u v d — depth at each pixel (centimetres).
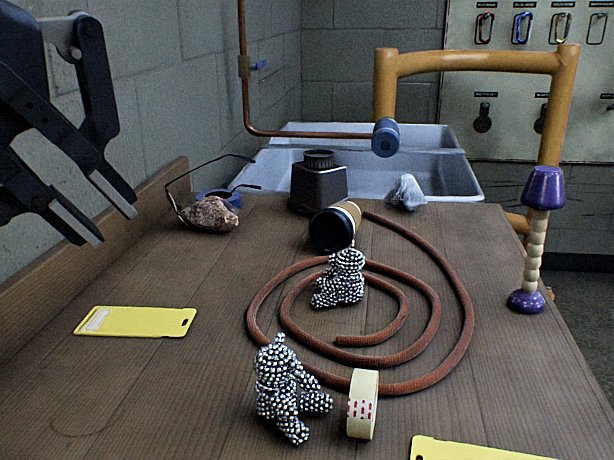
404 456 44.1
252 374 54.1
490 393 51.3
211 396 51.0
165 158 100.1
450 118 250.3
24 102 25.5
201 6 114.9
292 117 235.2
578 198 258.8
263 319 63.6
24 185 27.6
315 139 172.3
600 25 227.7
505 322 62.7
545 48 233.8
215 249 81.9
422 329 61.4
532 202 59.7
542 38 232.5
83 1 70.7
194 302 67.3
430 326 60.0
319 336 60.2
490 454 43.8
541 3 227.5
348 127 169.4
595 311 237.7
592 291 254.2
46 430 47.0
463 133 252.1
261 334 58.7
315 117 260.8
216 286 71.1
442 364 53.7
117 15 79.7
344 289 64.9
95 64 26.9
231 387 52.2
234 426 47.4
